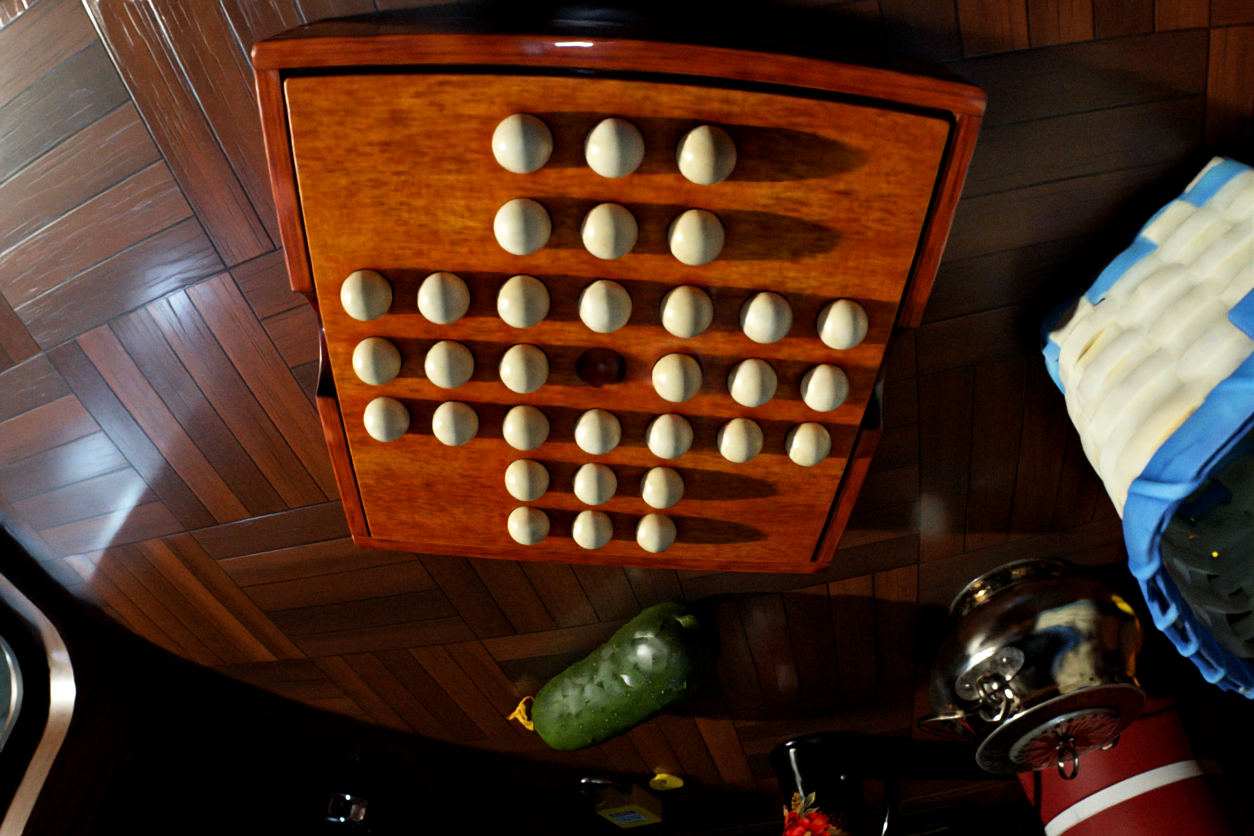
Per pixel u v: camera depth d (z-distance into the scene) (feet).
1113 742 1.023
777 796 1.744
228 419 0.947
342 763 1.682
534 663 1.316
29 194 0.716
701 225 0.616
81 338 0.857
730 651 1.279
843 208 0.625
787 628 1.232
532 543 0.874
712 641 1.086
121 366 0.888
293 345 0.867
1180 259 0.611
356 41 0.536
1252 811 1.837
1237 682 0.652
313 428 0.955
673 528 0.878
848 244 0.648
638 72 0.589
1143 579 0.547
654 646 1.075
